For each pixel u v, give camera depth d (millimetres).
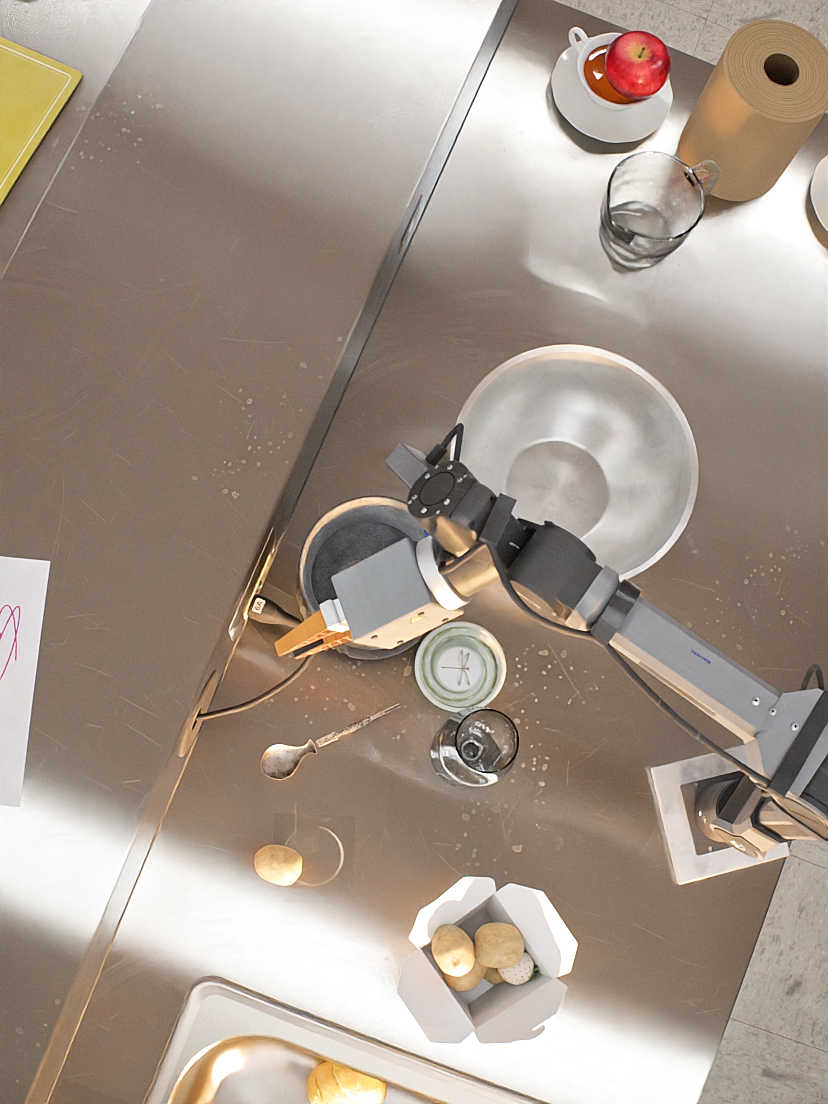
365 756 1450
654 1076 1402
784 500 1551
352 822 1434
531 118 1628
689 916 1442
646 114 1631
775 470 1558
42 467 1337
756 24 1459
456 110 1496
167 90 1436
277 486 1353
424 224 1586
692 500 1423
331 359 1386
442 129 1454
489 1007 1355
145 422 1356
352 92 1454
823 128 1662
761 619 1519
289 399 1374
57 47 1598
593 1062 1400
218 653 1351
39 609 1307
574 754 1469
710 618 1514
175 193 1411
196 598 1323
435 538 1110
